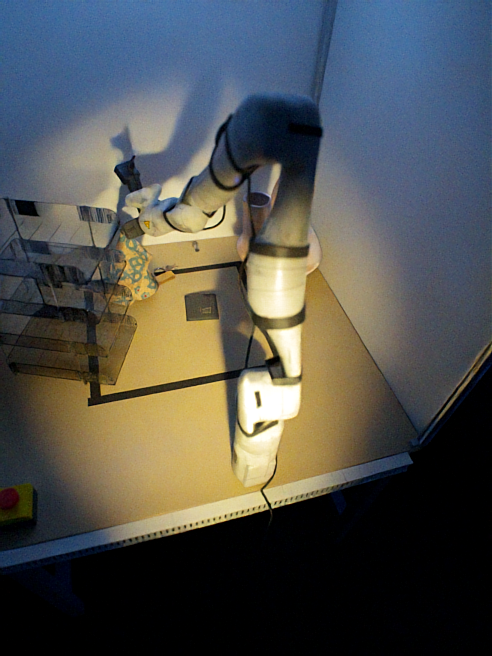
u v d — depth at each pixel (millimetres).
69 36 973
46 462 912
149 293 1232
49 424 975
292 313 637
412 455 1882
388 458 981
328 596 1475
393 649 1372
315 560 1556
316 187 1359
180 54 1069
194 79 1123
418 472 1827
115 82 1075
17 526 804
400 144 920
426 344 946
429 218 870
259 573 1513
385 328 1100
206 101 1174
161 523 847
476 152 723
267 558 1550
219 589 1468
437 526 1669
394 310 1047
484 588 1517
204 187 713
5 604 1379
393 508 1711
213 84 1146
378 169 1016
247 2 1023
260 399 688
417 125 856
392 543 1615
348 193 1172
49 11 926
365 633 1401
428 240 885
